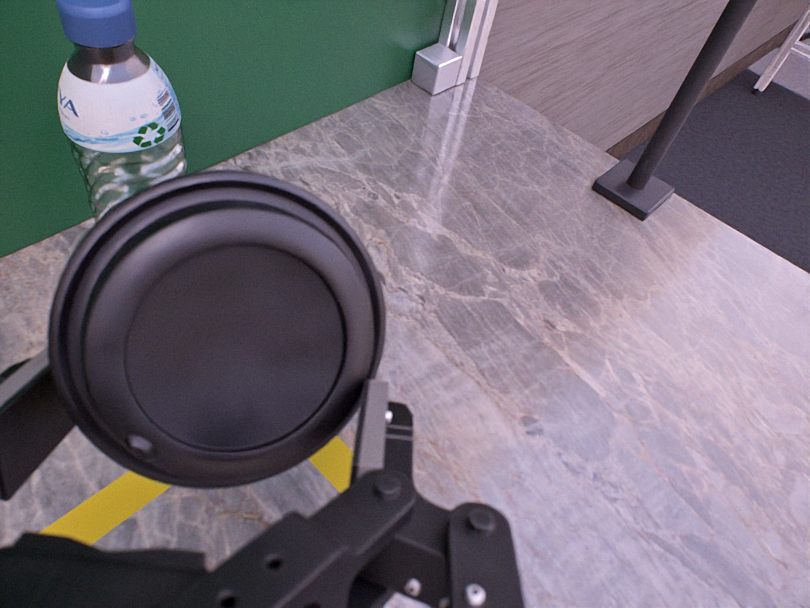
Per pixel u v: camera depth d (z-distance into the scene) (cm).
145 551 9.8
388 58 61.8
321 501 35.1
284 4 47.8
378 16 56.7
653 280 51.2
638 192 57.1
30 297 41.5
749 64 242.3
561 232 53.7
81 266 13.0
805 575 36.2
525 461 38.6
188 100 46.8
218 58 46.4
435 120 62.5
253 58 48.9
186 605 8.2
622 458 39.7
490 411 40.6
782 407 44.3
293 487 35.4
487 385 42.0
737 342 47.9
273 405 14.6
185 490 34.5
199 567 9.6
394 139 59.3
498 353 43.9
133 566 9.4
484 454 38.5
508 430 39.9
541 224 54.0
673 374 44.9
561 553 35.1
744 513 38.3
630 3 119.6
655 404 42.9
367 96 63.2
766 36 233.3
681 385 44.3
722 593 34.8
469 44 63.9
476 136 61.6
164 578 9.3
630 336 46.7
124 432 13.1
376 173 55.5
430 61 63.3
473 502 11.5
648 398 43.1
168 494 34.2
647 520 37.1
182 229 12.7
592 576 34.5
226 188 14.0
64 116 30.9
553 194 57.1
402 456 13.3
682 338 47.4
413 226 51.5
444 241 50.8
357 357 15.0
